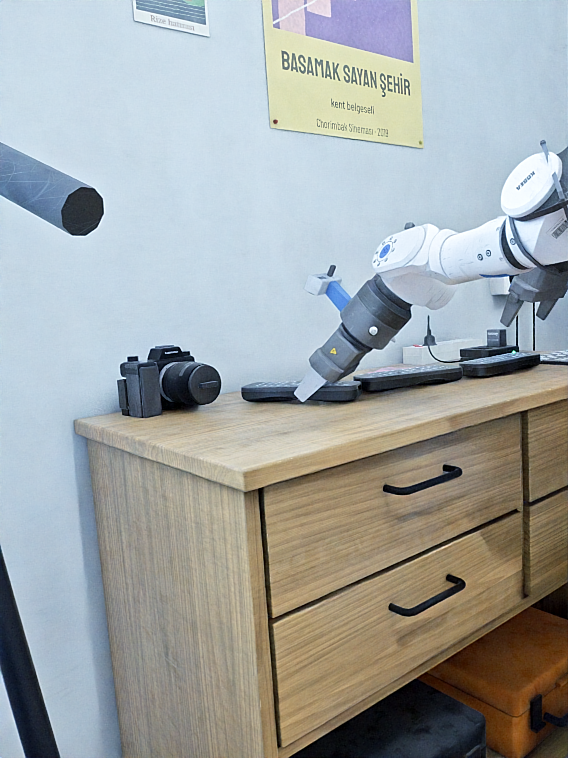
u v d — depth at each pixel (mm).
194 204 1167
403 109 1488
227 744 801
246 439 805
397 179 1492
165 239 1136
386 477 827
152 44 1099
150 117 1105
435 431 851
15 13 959
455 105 1608
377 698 856
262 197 1259
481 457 953
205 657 816
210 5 1164
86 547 1077
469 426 899
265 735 733
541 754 1227
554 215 695
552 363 1306
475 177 1674
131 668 1021
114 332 1087
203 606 802
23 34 968
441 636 918
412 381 1112
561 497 1106
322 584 768
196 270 1178
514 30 1749
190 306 1174
